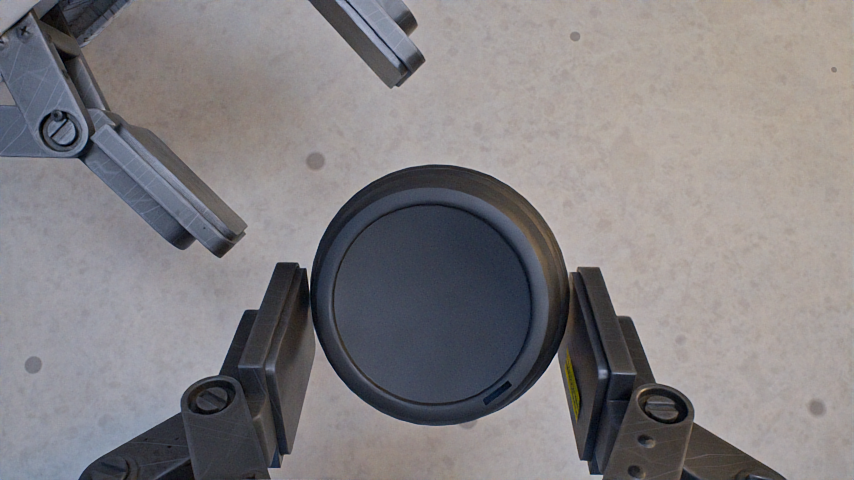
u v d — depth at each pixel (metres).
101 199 0.362
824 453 0.352
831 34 0.384
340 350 0.157
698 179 0.371
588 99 0.376
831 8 0.387
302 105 0.372
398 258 0.155
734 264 0.365
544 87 0.376
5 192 0.361
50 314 0.353
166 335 0.353
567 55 0.379
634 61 0.379
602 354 0.138
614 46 0.380
